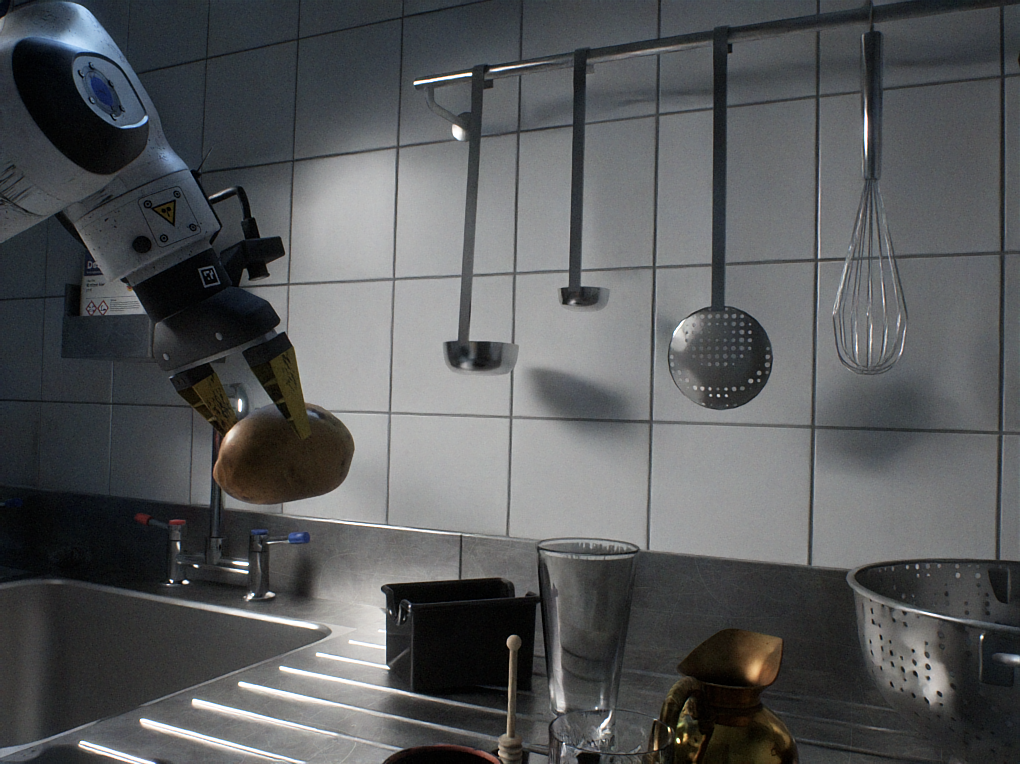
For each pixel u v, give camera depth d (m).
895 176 1.007
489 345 1.090
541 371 1.198
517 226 1.222
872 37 0.913
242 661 1.223
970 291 0.969
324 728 0.796
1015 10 0.955
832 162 1.038
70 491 1.595
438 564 1.237
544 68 1.088
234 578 1.402
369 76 1.338
